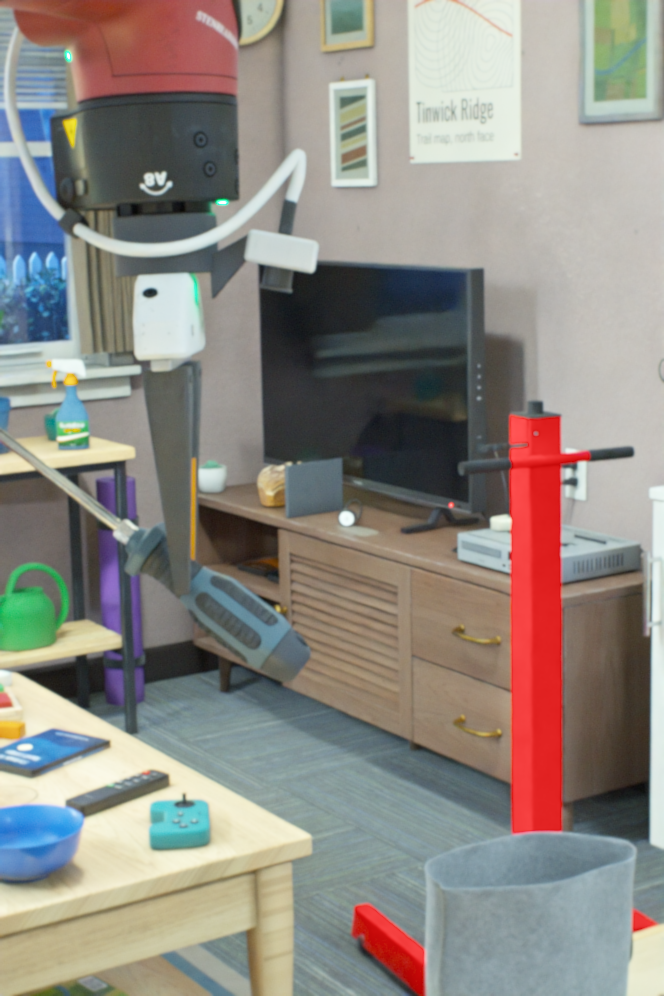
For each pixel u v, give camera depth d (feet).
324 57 16.102
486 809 13.258
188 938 8.419
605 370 13.401
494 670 12.499
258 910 8.597
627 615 12.191
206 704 16.069
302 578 14.589
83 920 8.099
